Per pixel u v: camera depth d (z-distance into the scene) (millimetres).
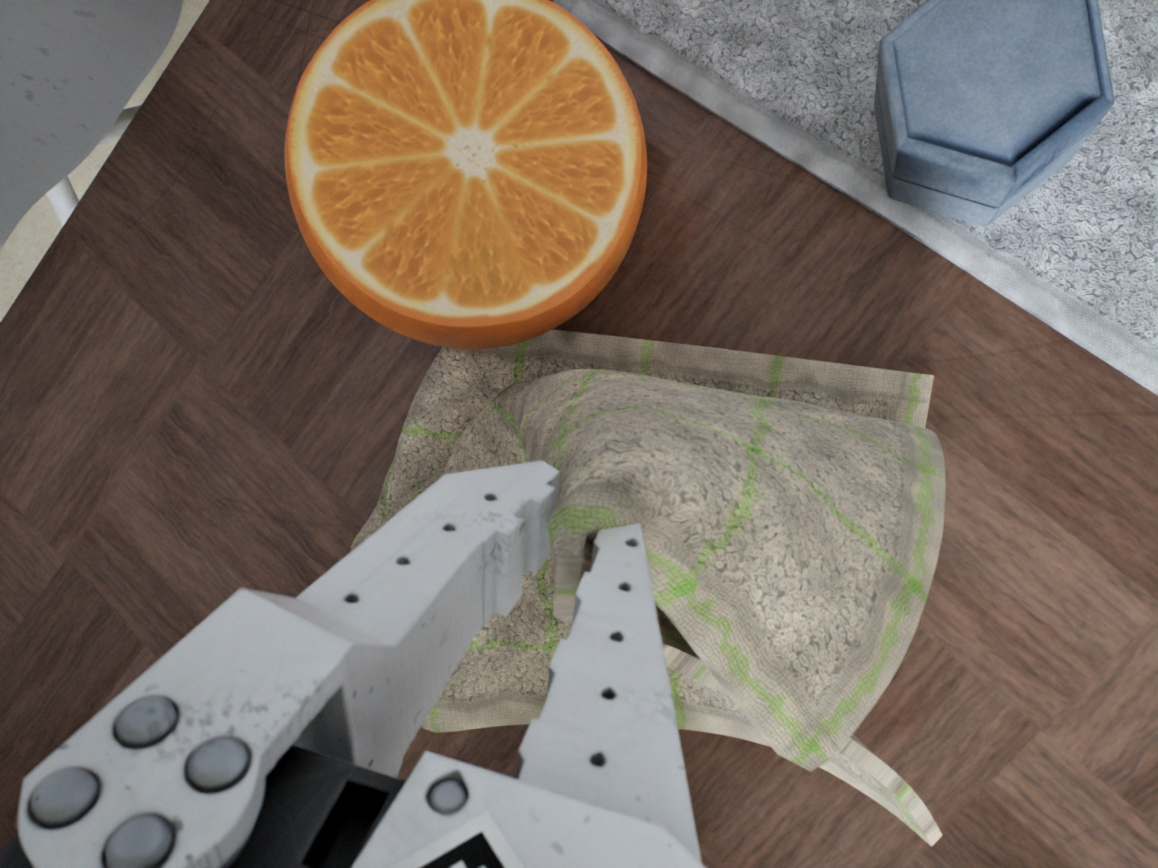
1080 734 265
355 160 241
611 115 249
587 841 94
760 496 165
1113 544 263
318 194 240
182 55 349
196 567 345
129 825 87
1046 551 267
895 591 178
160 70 1067
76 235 362
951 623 274
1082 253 262
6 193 354
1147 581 260
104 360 358
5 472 370
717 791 292
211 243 345
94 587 358
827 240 285
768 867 288
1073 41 221
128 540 354
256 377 339
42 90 326
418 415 307
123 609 354
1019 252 267
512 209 245
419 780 98
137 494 353
